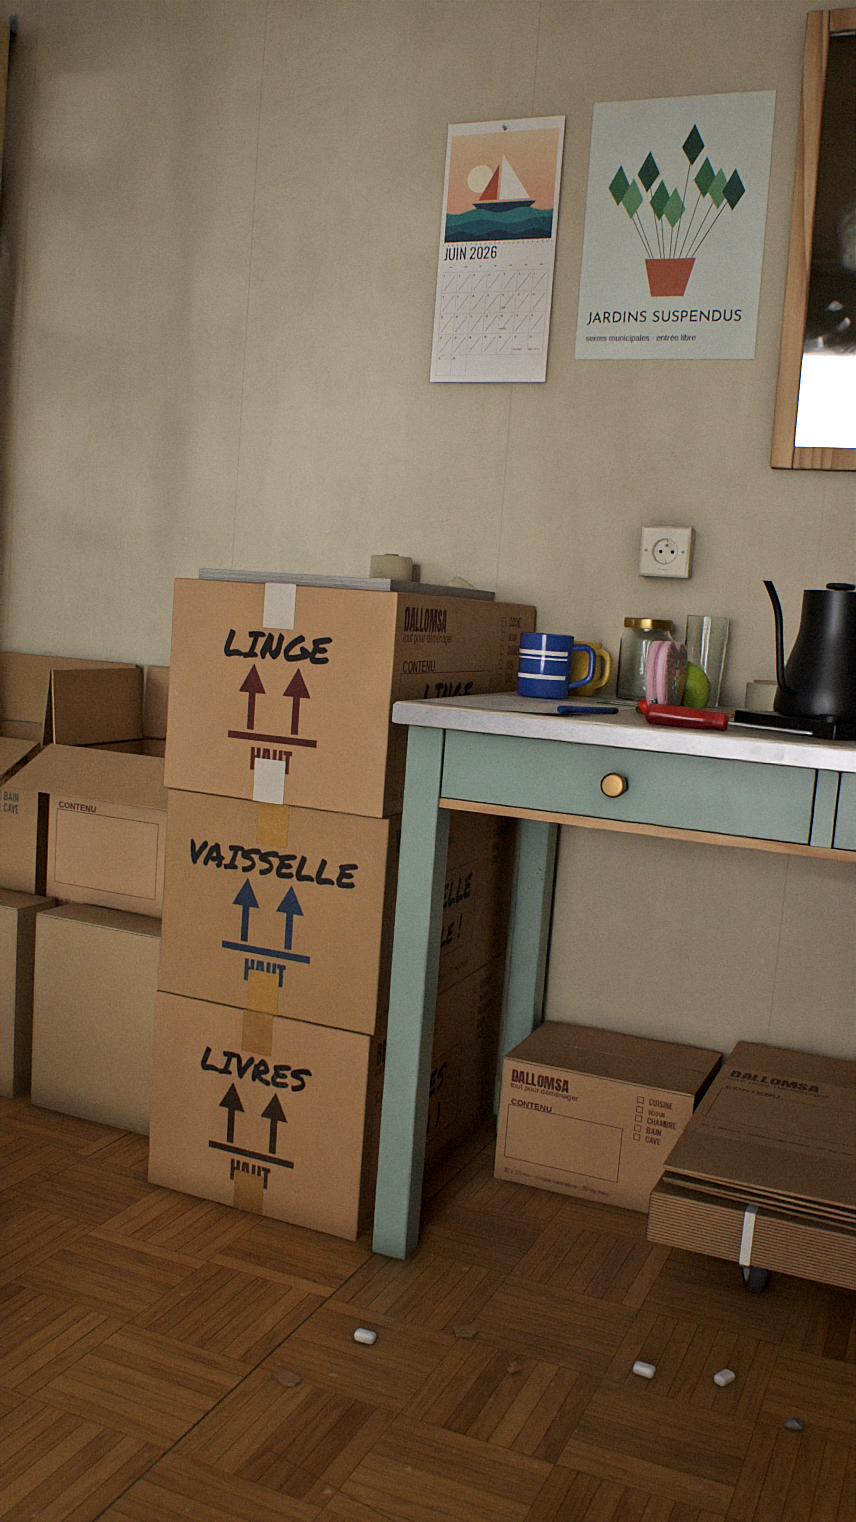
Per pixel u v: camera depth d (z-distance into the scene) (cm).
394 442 231.2
